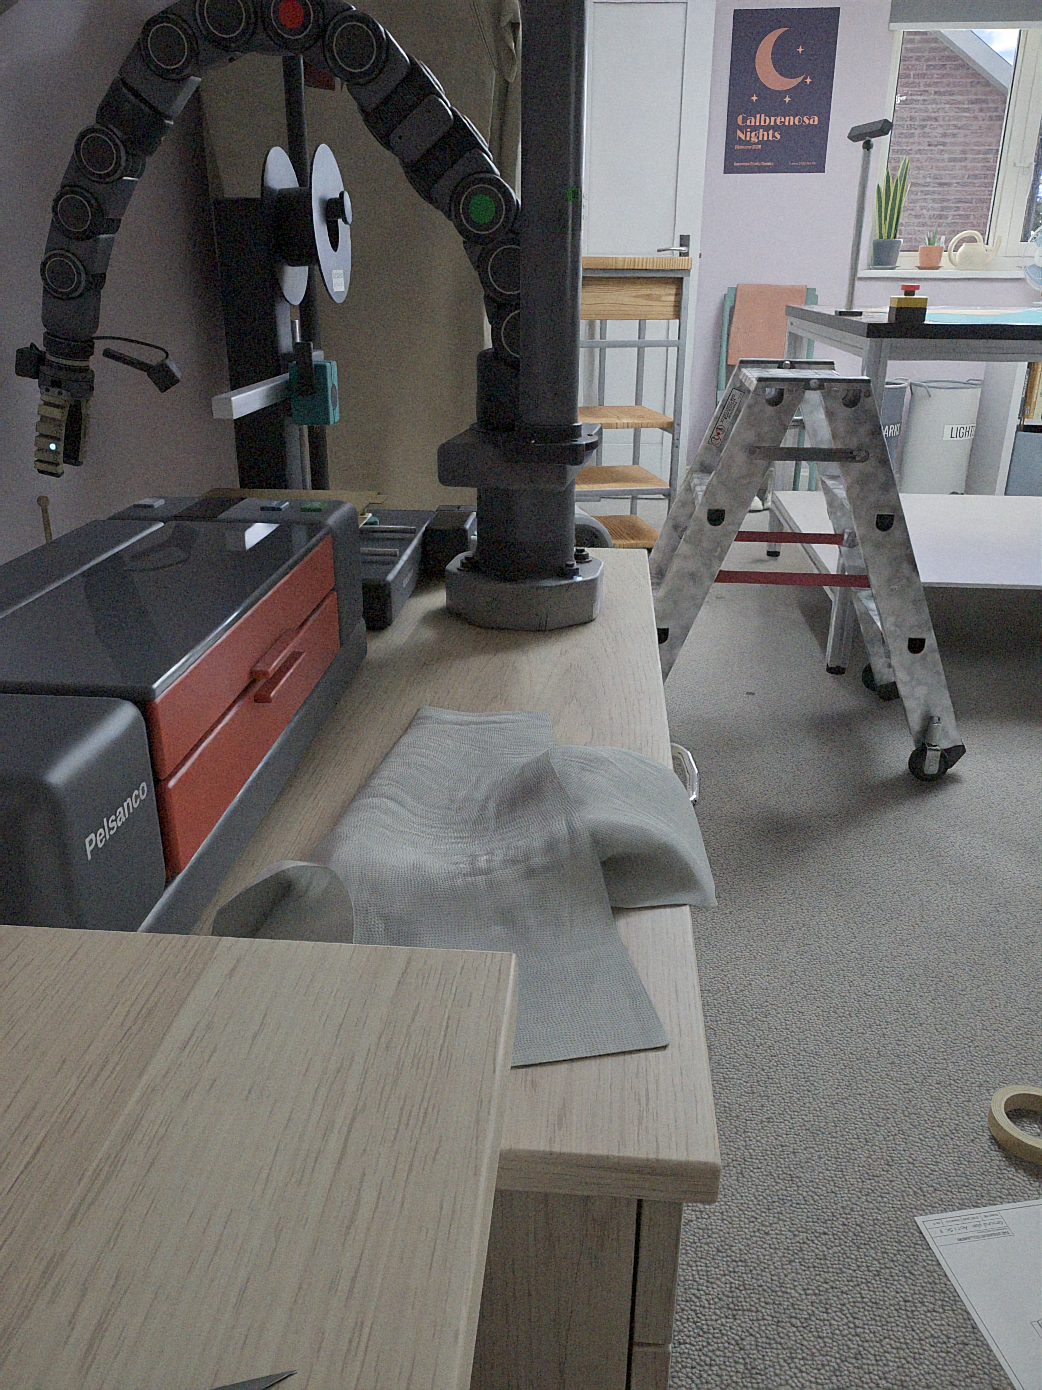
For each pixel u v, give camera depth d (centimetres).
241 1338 22.5
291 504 86.8
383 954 35.1
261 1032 31.5
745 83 430.9
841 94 430.1
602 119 412.4
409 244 154.9
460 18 144.1
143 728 48.3
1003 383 440.8
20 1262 24.2
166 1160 27.0
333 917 51.6
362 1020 32.0
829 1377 97.6
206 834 56.2
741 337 455.7
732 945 159.7
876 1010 145.9
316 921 52.3
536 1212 45.4
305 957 34.9
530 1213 45.4
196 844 54.8
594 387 450.4
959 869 180.4
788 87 430.4
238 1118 28.3
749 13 422.0
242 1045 30.9
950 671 269.2
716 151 441.5
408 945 54.6
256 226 113.5
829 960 156.4
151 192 150.5
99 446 137.8
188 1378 21.7
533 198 84.9
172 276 158.8
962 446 445.8
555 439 91.2
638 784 69.3
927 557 282.6
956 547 293.0
